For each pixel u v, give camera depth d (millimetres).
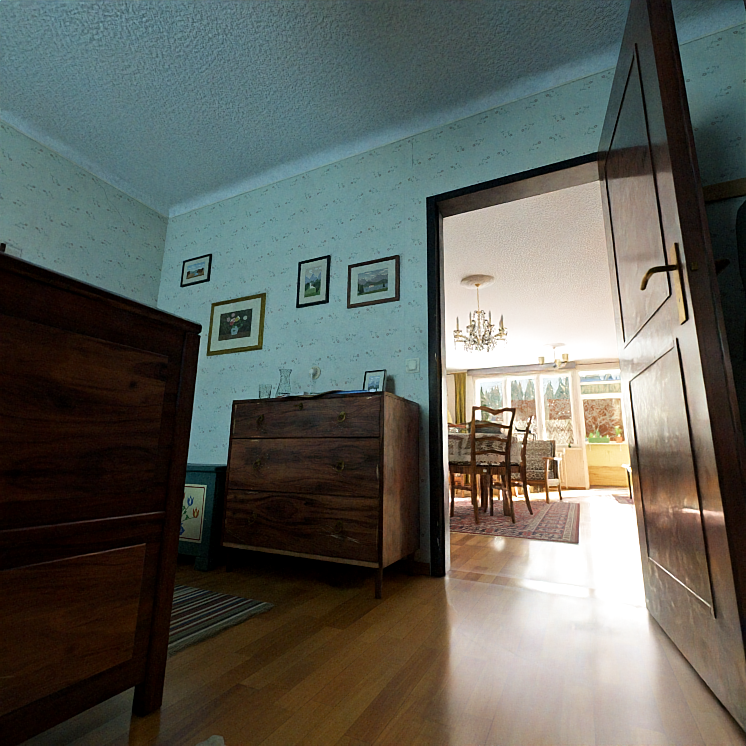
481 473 3762
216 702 954
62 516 788
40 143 2686
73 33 2053
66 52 2151
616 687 1043
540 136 2209
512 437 4255
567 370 8789
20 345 746
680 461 1137
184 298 3231
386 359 2355
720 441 927
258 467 2031
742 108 1824
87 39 2082
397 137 2621
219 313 3007
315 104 2445
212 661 1143
